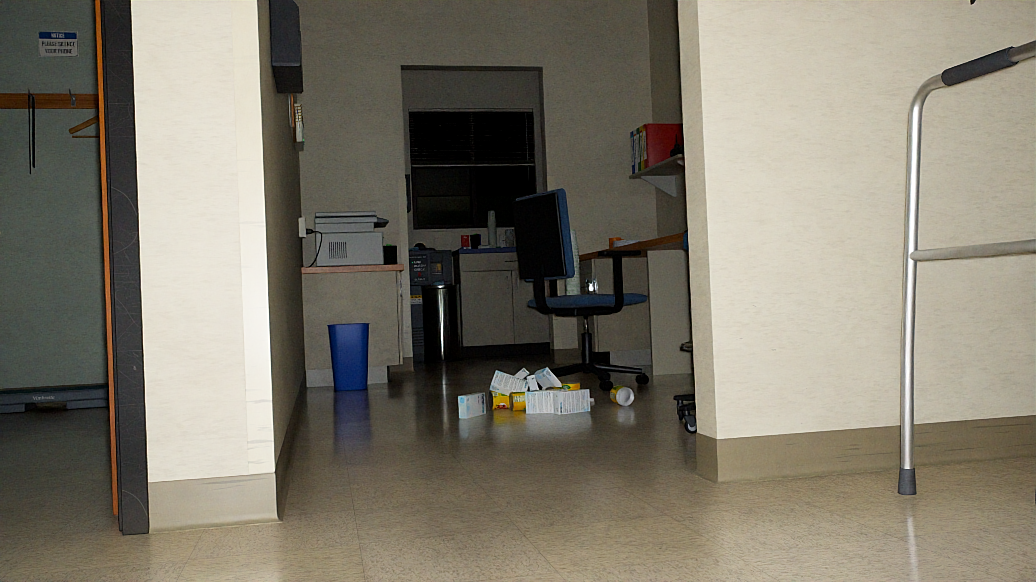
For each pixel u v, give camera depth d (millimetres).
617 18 6681
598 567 1516
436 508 2010
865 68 2258
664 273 5249
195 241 1932
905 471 1949
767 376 2186
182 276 1925
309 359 5407
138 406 1891
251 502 1939
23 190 4930
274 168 2533
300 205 5980
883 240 2257
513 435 3072
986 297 2311
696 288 2243
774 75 2208
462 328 7618
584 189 6601
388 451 2841
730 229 2176
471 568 1541
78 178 4987
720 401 2161
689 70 2235
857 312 2238
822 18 2238
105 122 1934
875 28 2266
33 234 4935
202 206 1937
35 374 4921
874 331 2246
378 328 5492
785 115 2212
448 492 2177
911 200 1904
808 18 2230
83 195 4990
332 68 6262
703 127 2168
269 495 1947
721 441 2155
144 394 1898
